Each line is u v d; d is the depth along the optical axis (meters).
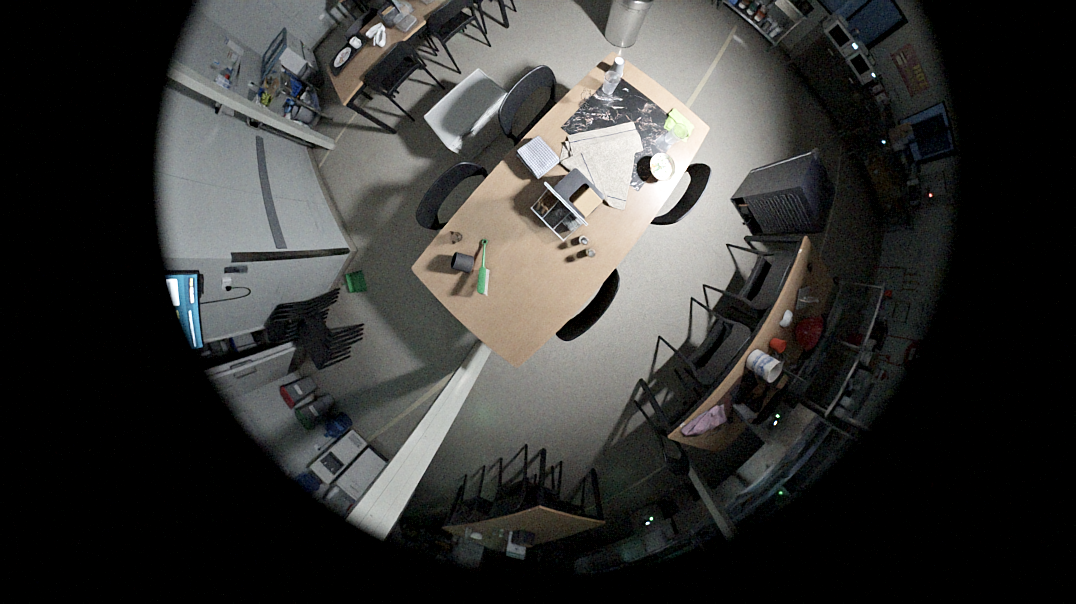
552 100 1.488
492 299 0.965
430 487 0.889
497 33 2.181
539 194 1.074
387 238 1.711
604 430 1.309
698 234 1.735
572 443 1.267
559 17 2.233
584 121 1.153
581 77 2.044
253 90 1.074
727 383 0.811
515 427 1.319
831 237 1.665
